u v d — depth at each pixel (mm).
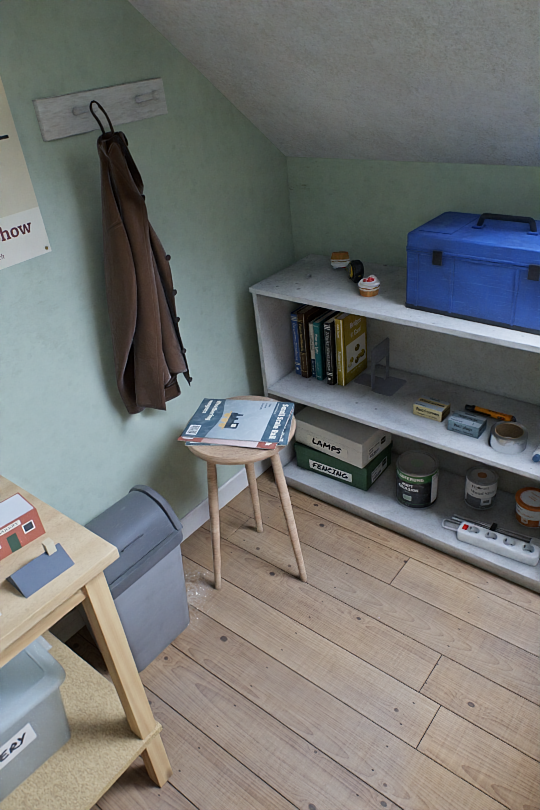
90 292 1687
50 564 1110
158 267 1650
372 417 2032
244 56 1620
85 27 1476
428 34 1297
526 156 1646
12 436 1617
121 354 1693
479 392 2095
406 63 1420
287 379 2305
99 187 1622
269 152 2102
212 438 1769
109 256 1570
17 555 1162
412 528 2130
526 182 1715
